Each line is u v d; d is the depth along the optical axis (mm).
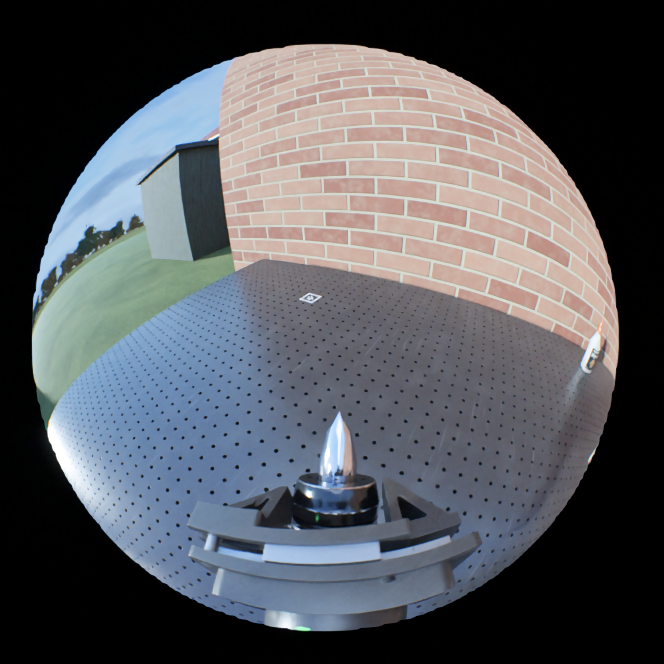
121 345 492
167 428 302
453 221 594
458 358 410
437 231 641
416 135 484
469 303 574
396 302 583
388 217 702
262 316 556
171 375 400
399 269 786
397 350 435
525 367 363
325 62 349
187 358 441
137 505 180
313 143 657
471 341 443
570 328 478
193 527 62
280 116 624
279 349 454
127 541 101
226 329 520
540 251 459
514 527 132
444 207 585
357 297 610
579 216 240
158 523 169
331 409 338
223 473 253
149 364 427
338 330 495
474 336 456
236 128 728
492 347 422
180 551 144
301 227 896
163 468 244
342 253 870
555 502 108
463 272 663
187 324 551
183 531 173
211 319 561
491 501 186
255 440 297
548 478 166
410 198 627
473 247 601
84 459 196
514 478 199
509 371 362
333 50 240
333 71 392
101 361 438
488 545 130
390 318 524
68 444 194
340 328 501
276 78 474
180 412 330
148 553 110
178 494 217
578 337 458
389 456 270
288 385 379
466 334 463
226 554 56
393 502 96
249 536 62
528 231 456
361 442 290
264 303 609
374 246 788
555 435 222
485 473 222
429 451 267
